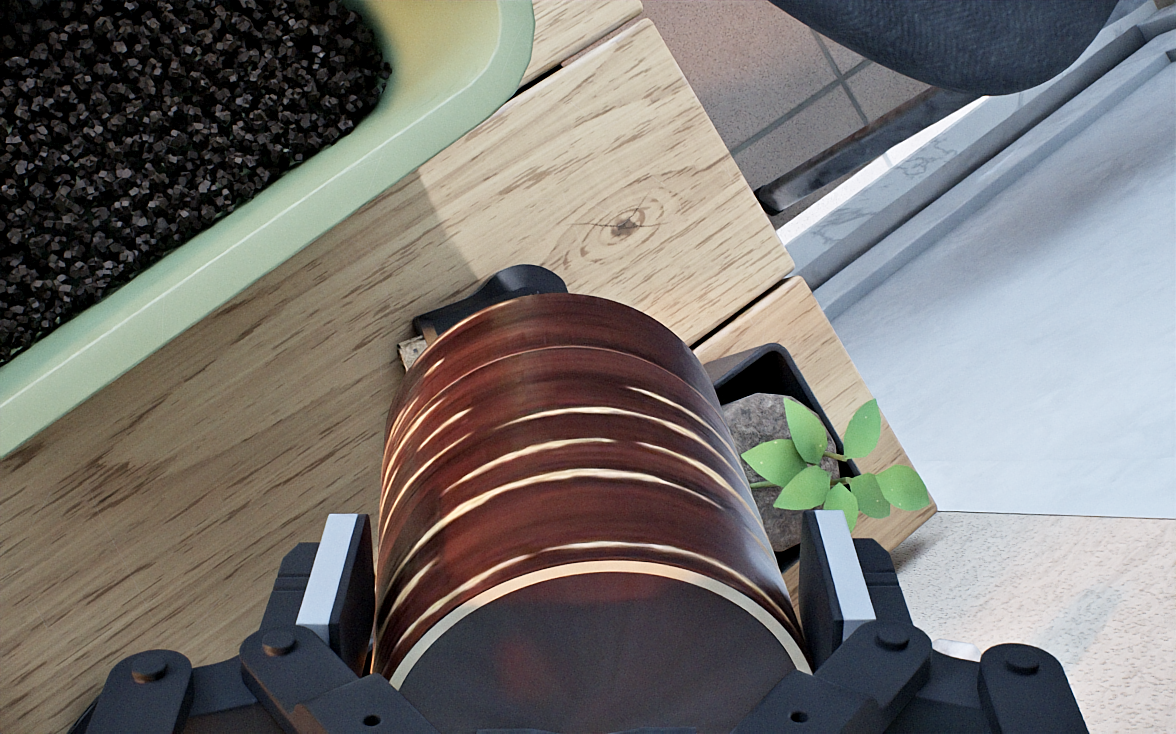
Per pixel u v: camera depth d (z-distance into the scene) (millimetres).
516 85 475
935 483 870
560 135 589
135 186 508
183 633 520
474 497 271
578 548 248
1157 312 962
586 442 278
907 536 639
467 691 254
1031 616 547
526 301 335
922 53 1082
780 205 1507
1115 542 562
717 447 302
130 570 515
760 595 254
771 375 578
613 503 260
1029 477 804
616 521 255
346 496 546
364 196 453
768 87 1537
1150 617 502
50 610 504
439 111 464
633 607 250
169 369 524
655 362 319
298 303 544
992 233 1378
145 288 462
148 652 232
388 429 338
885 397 1117
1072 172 1417
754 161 1525
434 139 463
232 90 525
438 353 332
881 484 493
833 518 269
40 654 502
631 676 256
